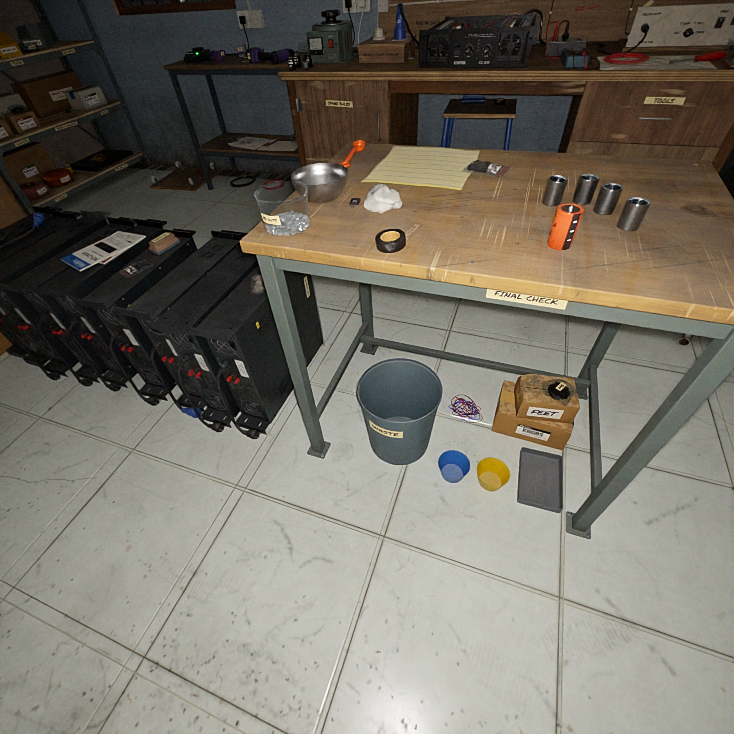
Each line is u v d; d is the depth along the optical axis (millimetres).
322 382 1656
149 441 1501
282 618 1066
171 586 1139
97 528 1274
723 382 1523
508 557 1136
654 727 874
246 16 2586
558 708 906
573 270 664
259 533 1230
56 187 3108
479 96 2083
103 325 1532
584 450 1358
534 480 1291
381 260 724
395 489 1304
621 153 1849
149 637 1054
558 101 2364
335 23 2087
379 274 778
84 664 1022
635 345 1690
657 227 743
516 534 1179
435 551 1160
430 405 1343
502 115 1952
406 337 1817
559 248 707
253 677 981
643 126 1753
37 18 3045
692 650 963
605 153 1870
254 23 2598
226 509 1292
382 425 1178
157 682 986
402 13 1955
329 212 876
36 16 3037
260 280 1352
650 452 849
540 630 1011
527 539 1167
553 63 1802
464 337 1793
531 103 2416
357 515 1250
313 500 1294
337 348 1795
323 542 1198
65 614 1106
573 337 1748
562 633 1005
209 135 3322
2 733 937
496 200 865
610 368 1609
